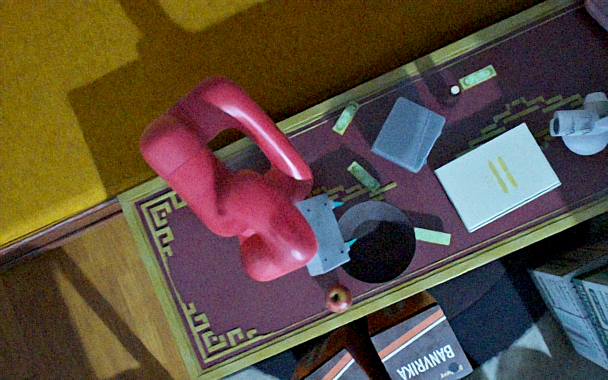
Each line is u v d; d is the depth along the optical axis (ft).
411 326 4.248
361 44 4.522
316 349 5.203
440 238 3.779
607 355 4.529
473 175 3.756
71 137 4.676
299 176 2.993
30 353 6.076
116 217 5.763
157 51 4.666
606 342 4.428
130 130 4.637
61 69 4.732
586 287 4.371
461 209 3.745
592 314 4.485
